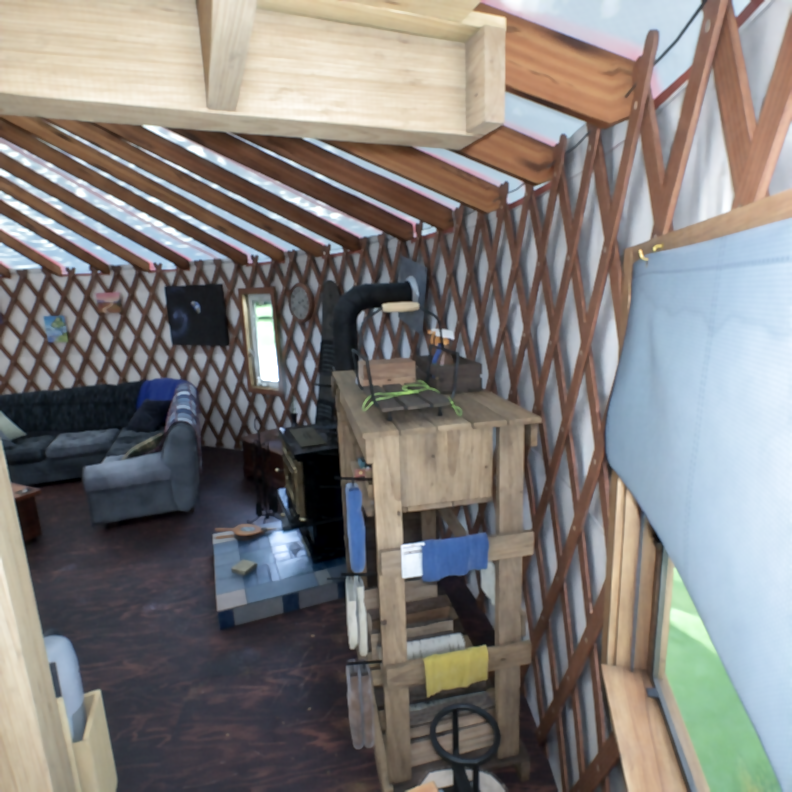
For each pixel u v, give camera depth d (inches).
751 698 14.88
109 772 39.32
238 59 21.62
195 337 233.36
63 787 32.54
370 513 63.05
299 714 87.87
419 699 78.04
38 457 196.86
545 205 69.74
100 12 24.79
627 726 37.23
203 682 95.98
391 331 152.01
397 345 149.03
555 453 65.16
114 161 149.58
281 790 74.50
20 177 162.35
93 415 220.38
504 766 72.96
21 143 142.88
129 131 122.29
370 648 97.39
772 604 13.77
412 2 27.38
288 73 28.44
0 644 28.24
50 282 244.37
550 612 70.42
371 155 83.57
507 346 86.85
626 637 42.45
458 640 87.89
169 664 101.03
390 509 61.89
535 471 79.41
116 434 217.61
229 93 25.19
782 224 14.18
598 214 51.87
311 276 190.36
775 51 22.97
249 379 224.21
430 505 64.57
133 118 27.96
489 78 30.42
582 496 54.82
